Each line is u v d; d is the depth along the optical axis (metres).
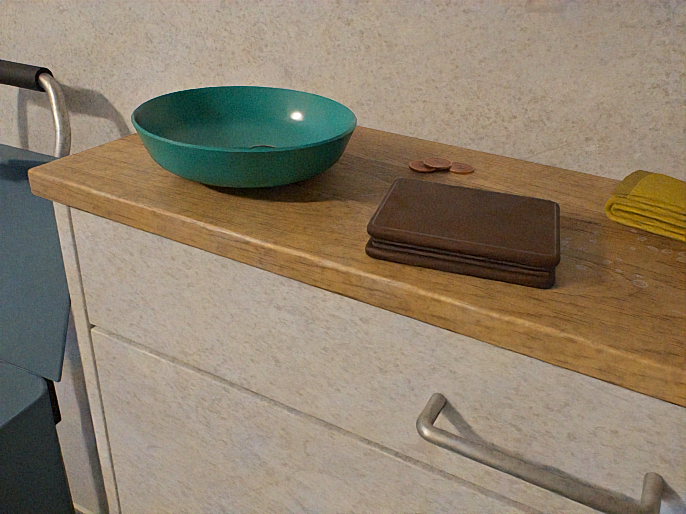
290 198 0.471
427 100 0.612
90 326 0.567
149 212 0.447
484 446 0.369
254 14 0.662
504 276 0.376
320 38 0.638
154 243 0.476
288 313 0.441
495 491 0.418
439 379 0.402
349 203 0.468
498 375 0.380
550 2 0.528
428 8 0.576
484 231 0.389
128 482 0.642
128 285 0.511
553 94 0.556
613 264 0.407
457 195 0.436
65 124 0.751
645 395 0.341
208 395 0.521
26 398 0.802
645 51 0.510
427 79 0.603
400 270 0.386
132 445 0.609
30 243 0.753
